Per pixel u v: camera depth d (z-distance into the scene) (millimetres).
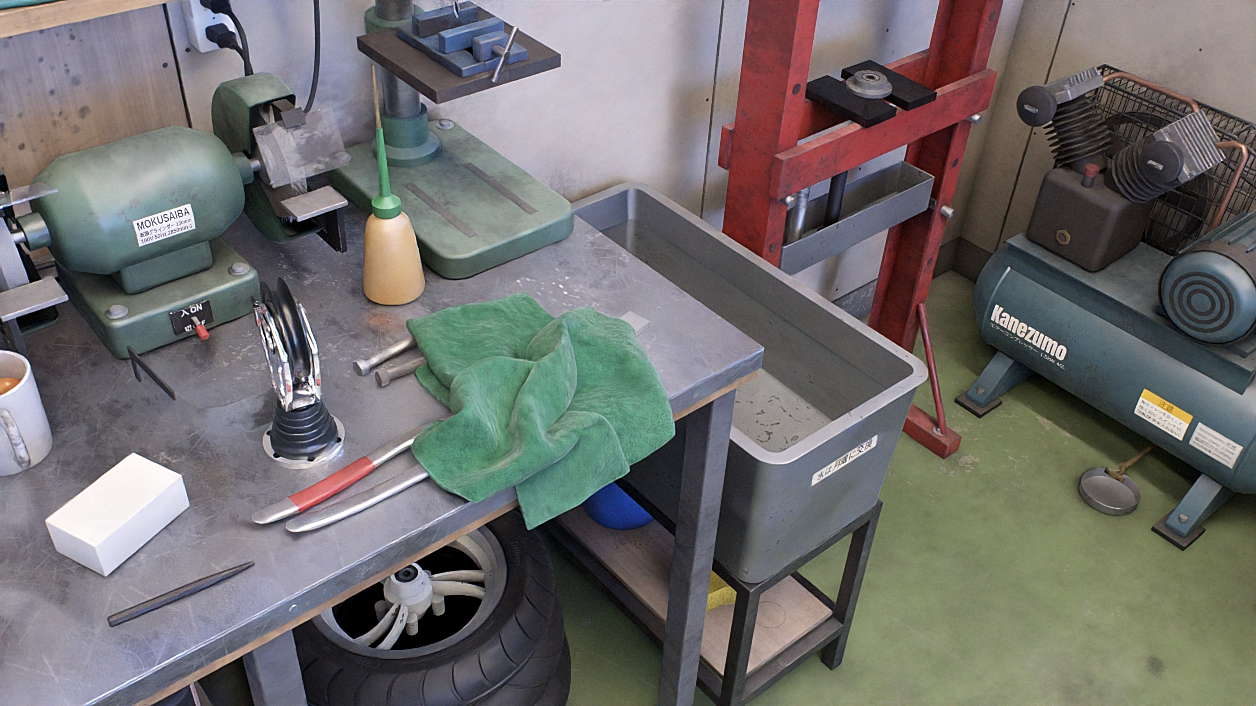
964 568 2210
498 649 1539
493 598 1605
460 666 1512
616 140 1942
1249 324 2044
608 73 1852
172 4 1345
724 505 1580
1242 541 2301
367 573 1069
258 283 1314
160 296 1260
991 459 2449
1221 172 2366
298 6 1447
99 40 1313
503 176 1522
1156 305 2239
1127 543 2282
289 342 1040
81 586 1015
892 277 2412
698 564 1553
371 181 1496
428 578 1657
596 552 2014
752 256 1810
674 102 1988
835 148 1841
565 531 2065
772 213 1855
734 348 1319
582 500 1185
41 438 1120
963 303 2885
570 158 1893
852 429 1544
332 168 1524
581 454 1176
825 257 2045
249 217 1381
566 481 1173
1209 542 2295
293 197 1280
